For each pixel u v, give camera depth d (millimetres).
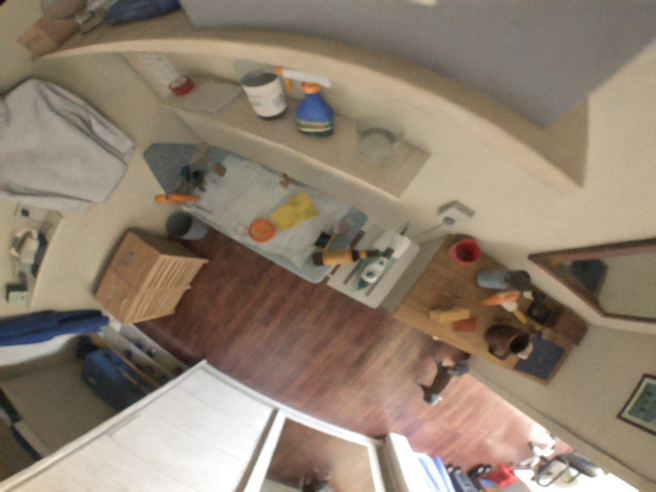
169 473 564
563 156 106
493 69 86
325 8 84
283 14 95
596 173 275
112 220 1157
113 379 1035
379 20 84
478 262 939
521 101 97
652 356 420
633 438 238
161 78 663
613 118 166
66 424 643
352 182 993
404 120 466
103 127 621
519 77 82
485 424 1666
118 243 1306
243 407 1440
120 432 635
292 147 537
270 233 966
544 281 829
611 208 308
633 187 229
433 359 1749
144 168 1153
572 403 653
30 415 464
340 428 1678
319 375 1742
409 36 89
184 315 1787
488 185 528
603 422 427
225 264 1834
